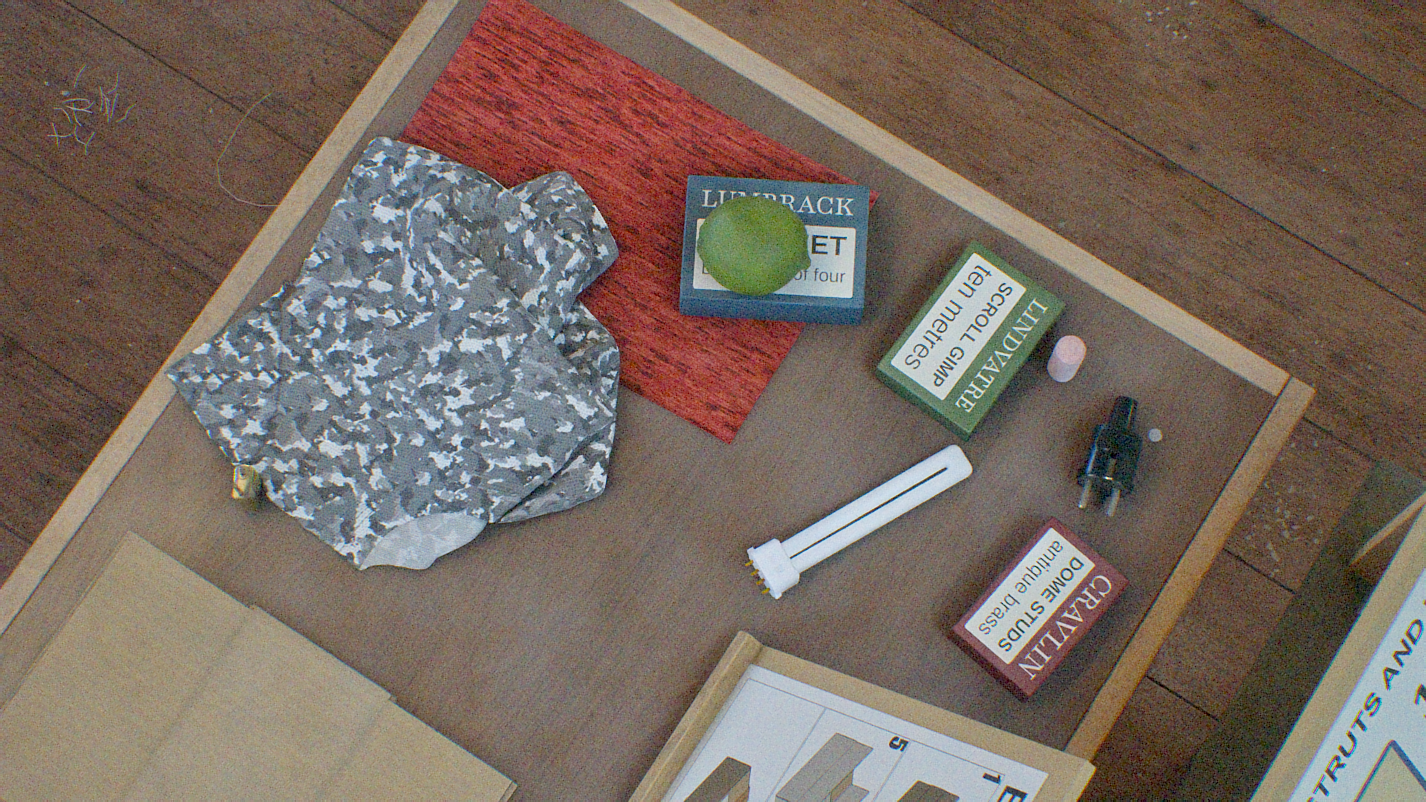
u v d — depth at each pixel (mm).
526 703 1725
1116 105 2707
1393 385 2634
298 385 1775
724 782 1658
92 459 2609
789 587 1738
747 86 1833
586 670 1730
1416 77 2717
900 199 1813
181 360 1779
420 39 1841
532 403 1740
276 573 1746
